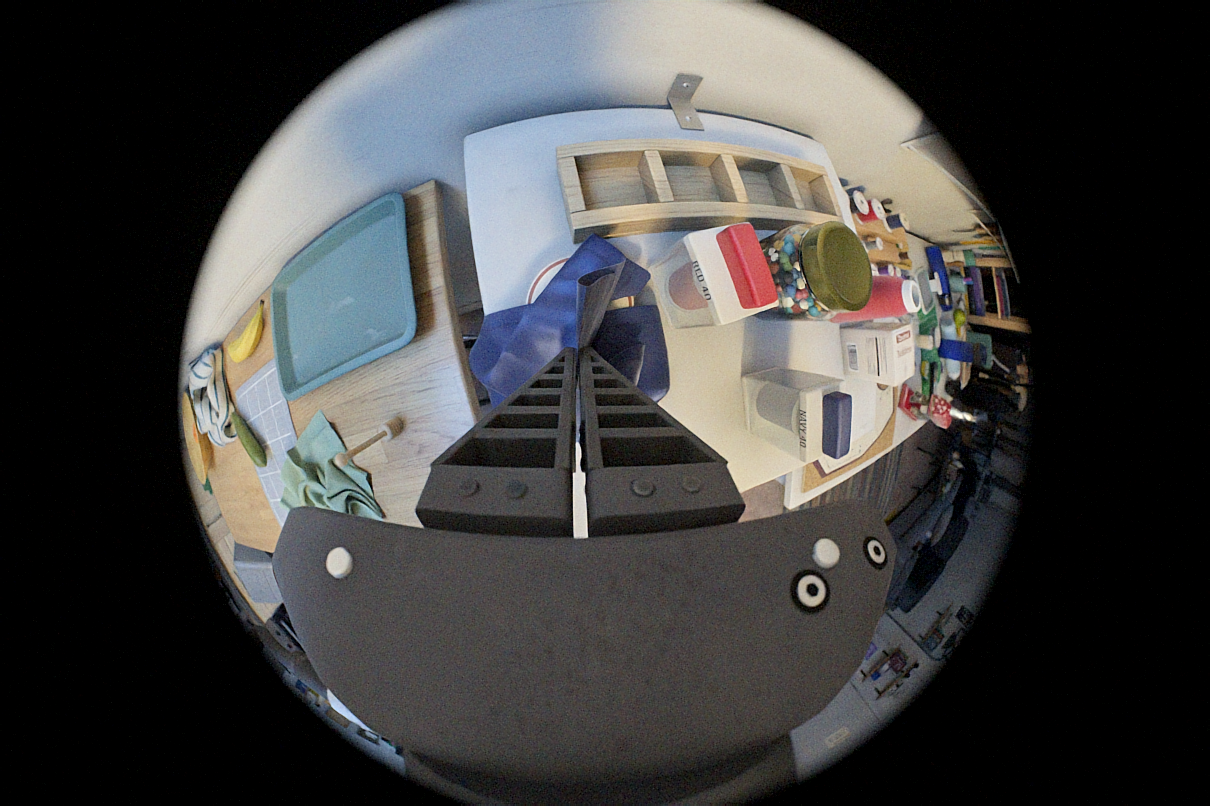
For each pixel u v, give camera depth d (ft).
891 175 0.732
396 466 0.944
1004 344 1.724
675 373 0.748
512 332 0.645
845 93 0.307
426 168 0.674
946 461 4.258
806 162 0.552
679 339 0.732
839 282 0.413
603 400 0.302
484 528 0.168
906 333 0.572
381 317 0.820
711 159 0.570
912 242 1.557
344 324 0.796
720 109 0.619
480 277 0.645
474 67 0.308
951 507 4.635
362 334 0.819
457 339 0.913
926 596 3.977
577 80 0.463
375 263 0.773
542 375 0.330
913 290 0.426
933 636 2.234
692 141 0.521
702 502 0.176
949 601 2.882
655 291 0.701
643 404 0.289
